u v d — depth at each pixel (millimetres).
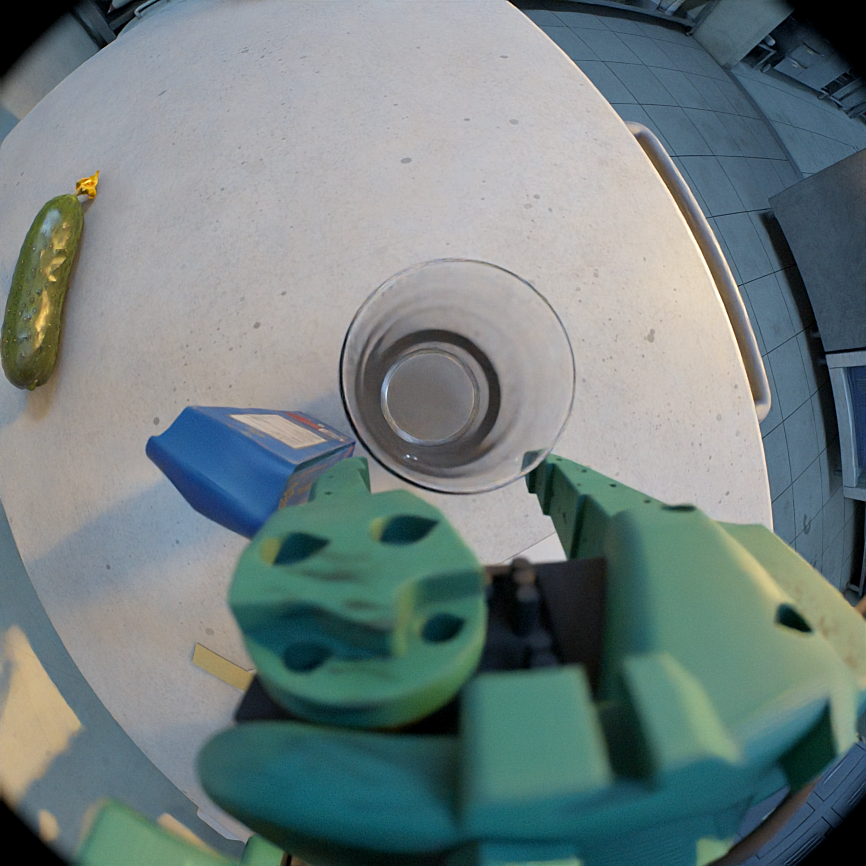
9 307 124
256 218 180
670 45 1016
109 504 183
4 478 173
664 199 195
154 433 184
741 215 1090
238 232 180
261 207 180
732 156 1075
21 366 136
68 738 181
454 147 185
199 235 178
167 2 346
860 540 1281
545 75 184
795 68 822
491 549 200
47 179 157
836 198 626
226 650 194
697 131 1056
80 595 184
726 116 1061
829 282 862
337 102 178
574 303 195
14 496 175
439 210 187
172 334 181
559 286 194
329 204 183
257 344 185
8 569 220
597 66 1010
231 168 176
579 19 983
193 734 196
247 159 177
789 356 1140
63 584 182
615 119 190
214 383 185
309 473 104
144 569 187
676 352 201
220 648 193
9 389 170
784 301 1126
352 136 181
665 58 1022
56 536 180
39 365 149
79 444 179
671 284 199
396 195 185
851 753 357
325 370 189
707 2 685
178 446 77
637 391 201
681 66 1029
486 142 186
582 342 197
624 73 1018
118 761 225
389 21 173
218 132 173
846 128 1154
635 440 202
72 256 160
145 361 181
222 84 168
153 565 188
